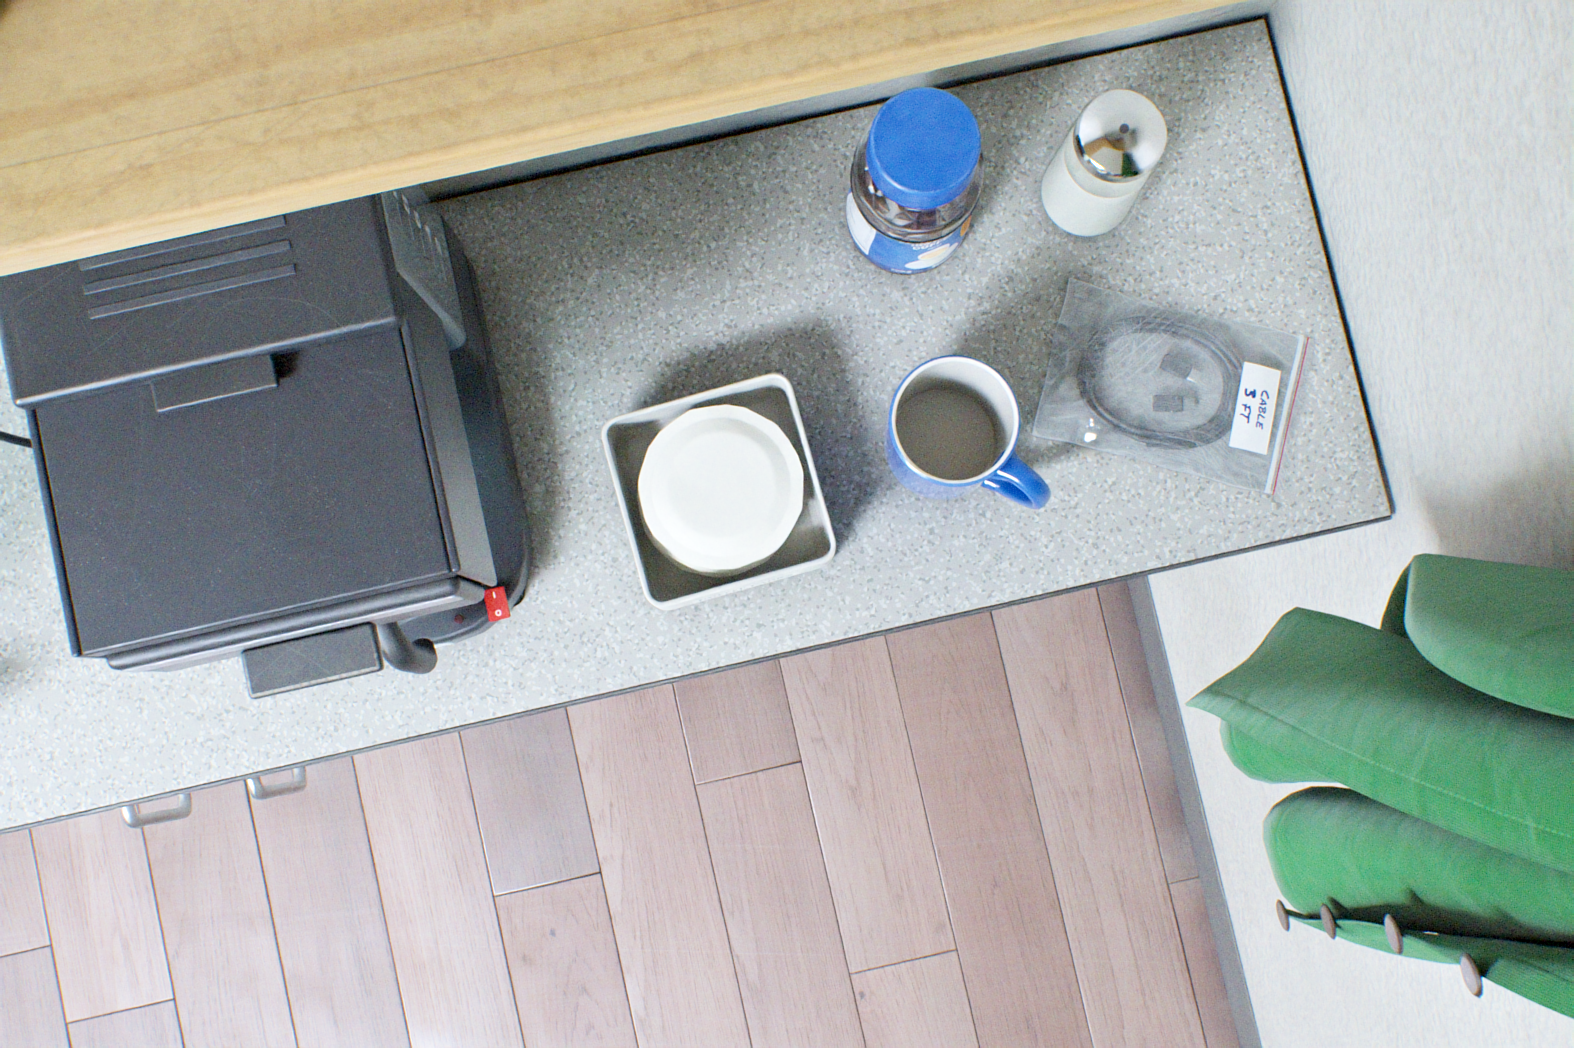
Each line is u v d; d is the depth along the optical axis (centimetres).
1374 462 116.2
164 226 51.0
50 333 84.2
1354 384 116.7
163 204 50.5
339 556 84.8
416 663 101.5
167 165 50.6
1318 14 110.7
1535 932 71.4
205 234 84.5
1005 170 118.0
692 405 113.7
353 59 50.8
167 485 85.2
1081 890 202.7
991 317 117.1
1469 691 73.7
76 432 85.4
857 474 116.2
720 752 204.1
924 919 202.4
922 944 202.2
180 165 50.6
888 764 204.0
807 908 202.6
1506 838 67.1
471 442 112.5
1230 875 187.9
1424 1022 134.3
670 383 116.8
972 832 203.3
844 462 116.3
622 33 50.9
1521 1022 114.6
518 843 203.3
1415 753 73.5
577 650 115.3
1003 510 116.0
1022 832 203.3
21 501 116.2
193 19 51.0
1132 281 117.3
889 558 115.7
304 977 202.1
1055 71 118.5
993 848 203.1
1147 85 118.4
